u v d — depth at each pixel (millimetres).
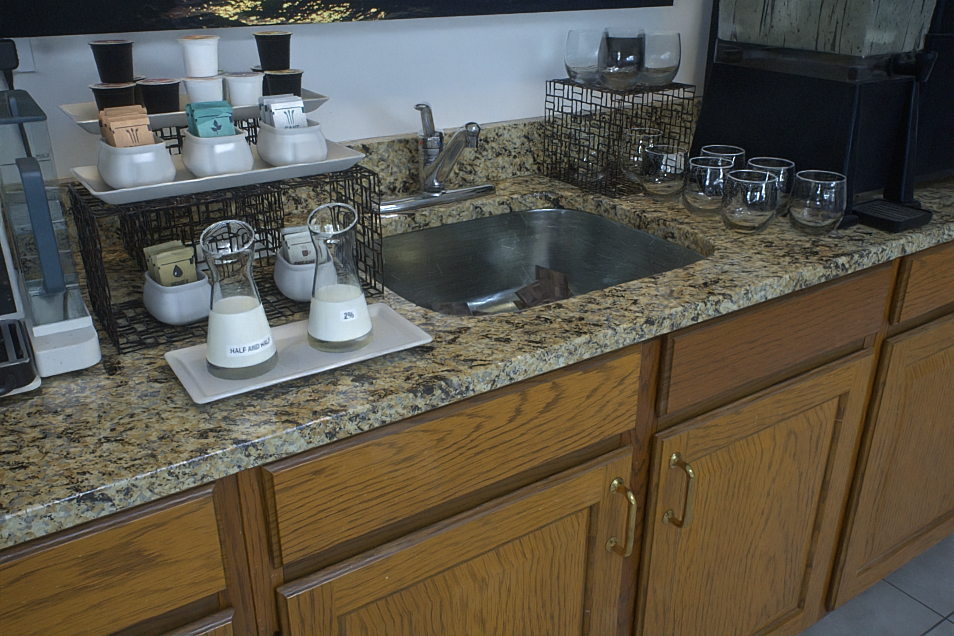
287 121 991
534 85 1583
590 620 1177
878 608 1827
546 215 1521
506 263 1521
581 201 1489
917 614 1811
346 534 871
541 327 969
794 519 1416
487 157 1542
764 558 1403
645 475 1164
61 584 712
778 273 1131
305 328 942
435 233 1418
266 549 844
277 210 1131
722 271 1138
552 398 976
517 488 1025
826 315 1250
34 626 712
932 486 1700
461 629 1028
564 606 1131
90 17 1101
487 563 1020
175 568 770
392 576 929
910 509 1677
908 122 1341
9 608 694
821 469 1419
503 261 1516
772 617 1503
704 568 1304
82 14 1095
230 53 1253
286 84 1066
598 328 967
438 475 916
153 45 1190
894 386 1453
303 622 879
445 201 1432
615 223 1447
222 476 743
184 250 972
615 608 1201
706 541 1280
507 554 1035
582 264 1531
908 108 1336
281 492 807
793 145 1357
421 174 1419
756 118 1413
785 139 1369
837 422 1394
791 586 1496
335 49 1342
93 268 922
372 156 1410
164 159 894
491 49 1504
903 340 1419
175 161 993
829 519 1488
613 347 977
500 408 934
